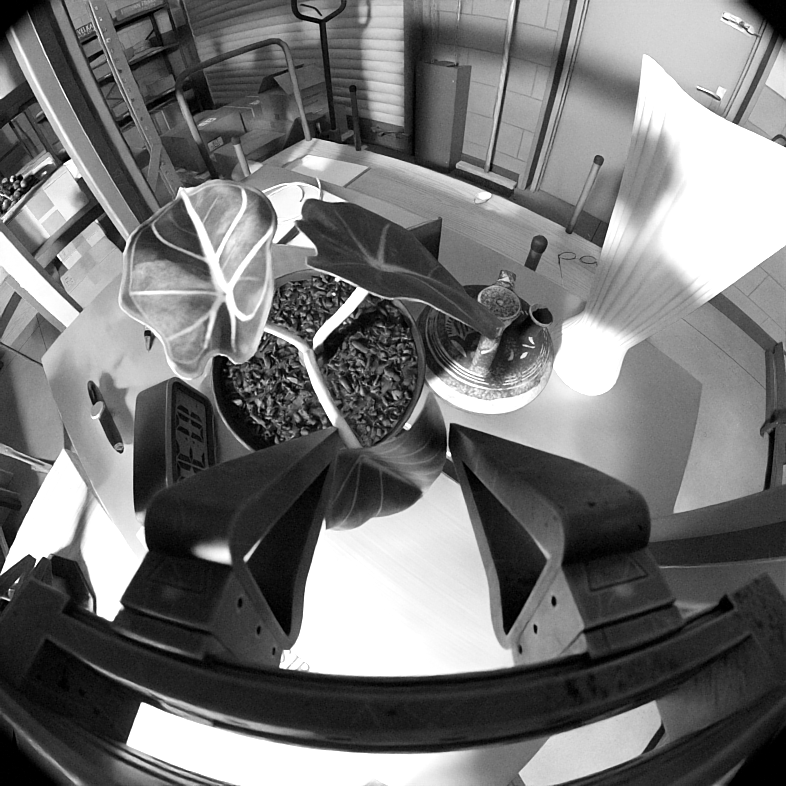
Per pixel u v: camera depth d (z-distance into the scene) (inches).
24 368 53.04
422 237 13.42
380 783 10.33
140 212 14.37
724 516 4.87
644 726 23.43
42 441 44.75
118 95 78.92
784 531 2.96
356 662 8.92
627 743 22.60
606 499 1.98
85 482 18.31
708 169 4.10
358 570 10.41
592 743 23.83
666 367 13.59
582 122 51.53
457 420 12.77
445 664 8.82
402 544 10.79
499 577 2.94
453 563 10.43
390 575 10.31
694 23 20.29
